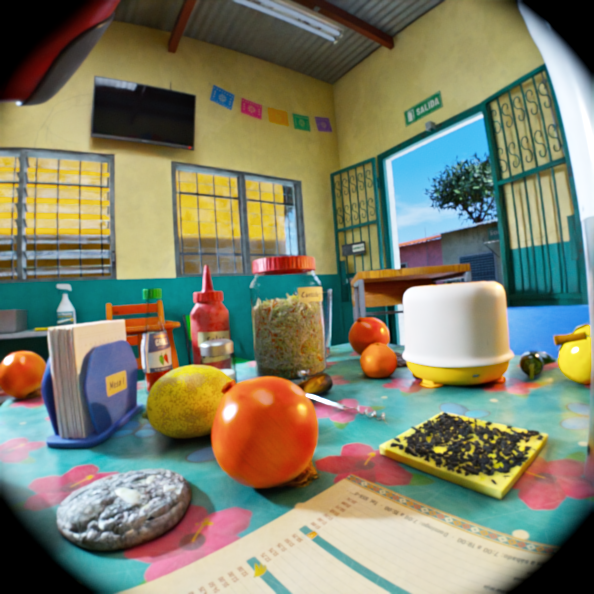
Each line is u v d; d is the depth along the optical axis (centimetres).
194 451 28.2
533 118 172.7
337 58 287.4
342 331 307.0
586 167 16.7
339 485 21.0
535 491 17.7
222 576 13.6
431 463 22.0
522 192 183.6
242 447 19.4
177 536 16.9
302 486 21.8
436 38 220.8
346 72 309.8
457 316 39.3
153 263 225.5
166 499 18.5
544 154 170.3
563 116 18.1
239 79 269.3
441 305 40.3
